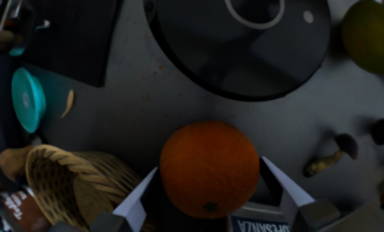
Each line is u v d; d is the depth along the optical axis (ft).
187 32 0.255
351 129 0.352
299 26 0.226
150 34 0.339
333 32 0.279
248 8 0.230
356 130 0.350
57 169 0.399
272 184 0.207
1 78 0.303
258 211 0.355
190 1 0.237
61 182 0.449
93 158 0.329
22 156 0.359
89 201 0.400
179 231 0.557
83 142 0.459
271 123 0.377
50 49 0.349
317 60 0.241
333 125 0.358
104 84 0.388
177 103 0.385
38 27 0.263
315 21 0.216
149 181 0.260
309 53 0.239
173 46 0.265
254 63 0.260
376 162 0.376
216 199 0.200
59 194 0.446
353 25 0.182
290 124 0.372
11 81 0.371
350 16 0.185
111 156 0.416
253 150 0.253
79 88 0.399
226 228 0.276
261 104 0.365
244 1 0.227
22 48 0.217
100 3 0.302
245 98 0.286
